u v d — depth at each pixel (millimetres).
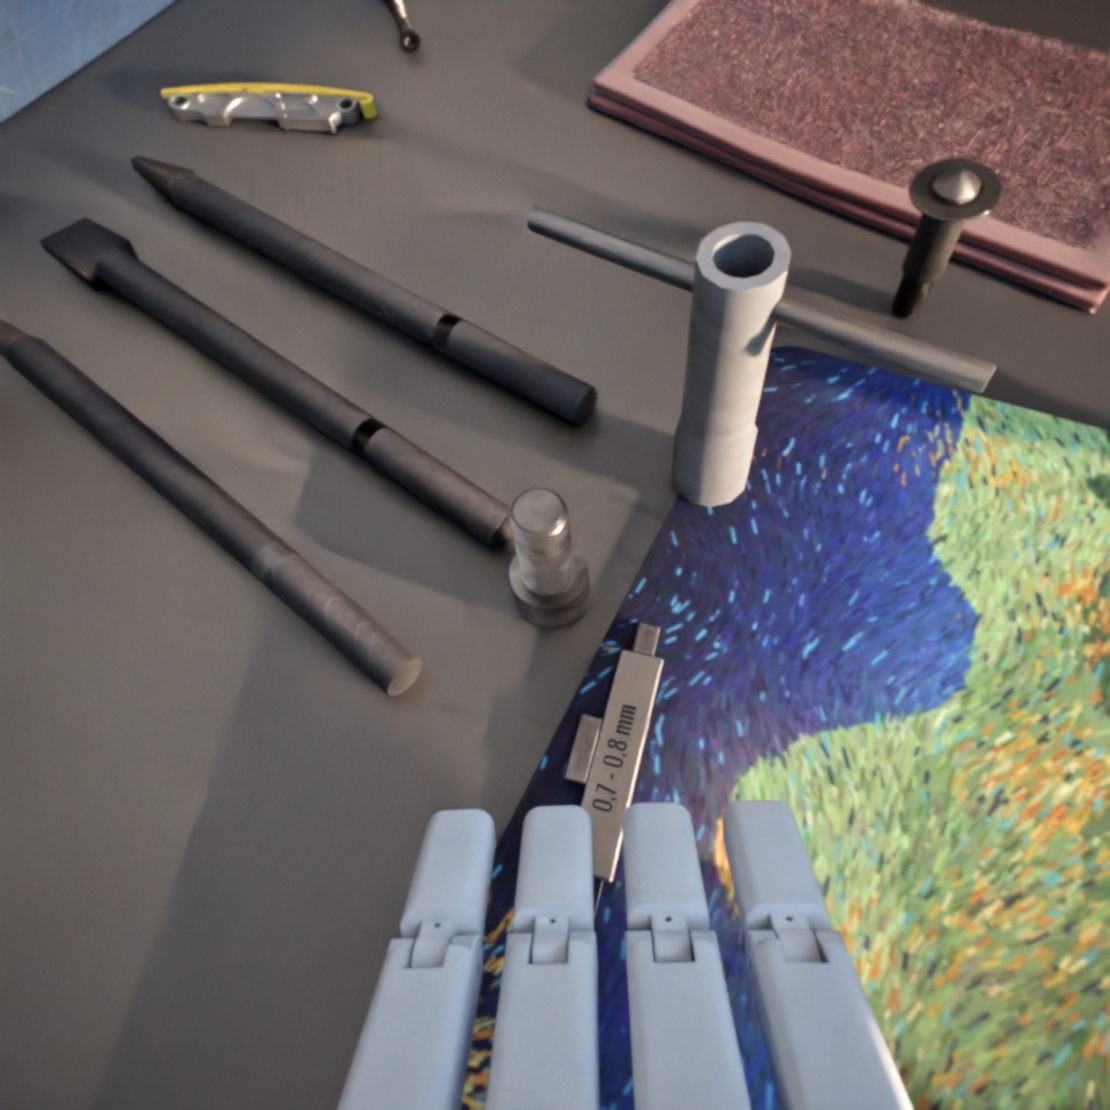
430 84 504
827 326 268
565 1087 124
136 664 356
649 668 327
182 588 370
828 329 268
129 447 384
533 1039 132
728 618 339
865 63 463
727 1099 121
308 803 324
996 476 357
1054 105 437
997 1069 269
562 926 157
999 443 364
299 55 523
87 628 365
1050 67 445
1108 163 417
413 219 458
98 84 523
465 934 161
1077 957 280
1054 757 306
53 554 383
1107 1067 268
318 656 350
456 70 507
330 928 304
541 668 339
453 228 453
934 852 296
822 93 458
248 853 318
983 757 308
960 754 309
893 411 375
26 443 411
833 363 389
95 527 387
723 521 358
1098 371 379
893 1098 120
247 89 498
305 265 431
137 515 388
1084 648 323
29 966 308
